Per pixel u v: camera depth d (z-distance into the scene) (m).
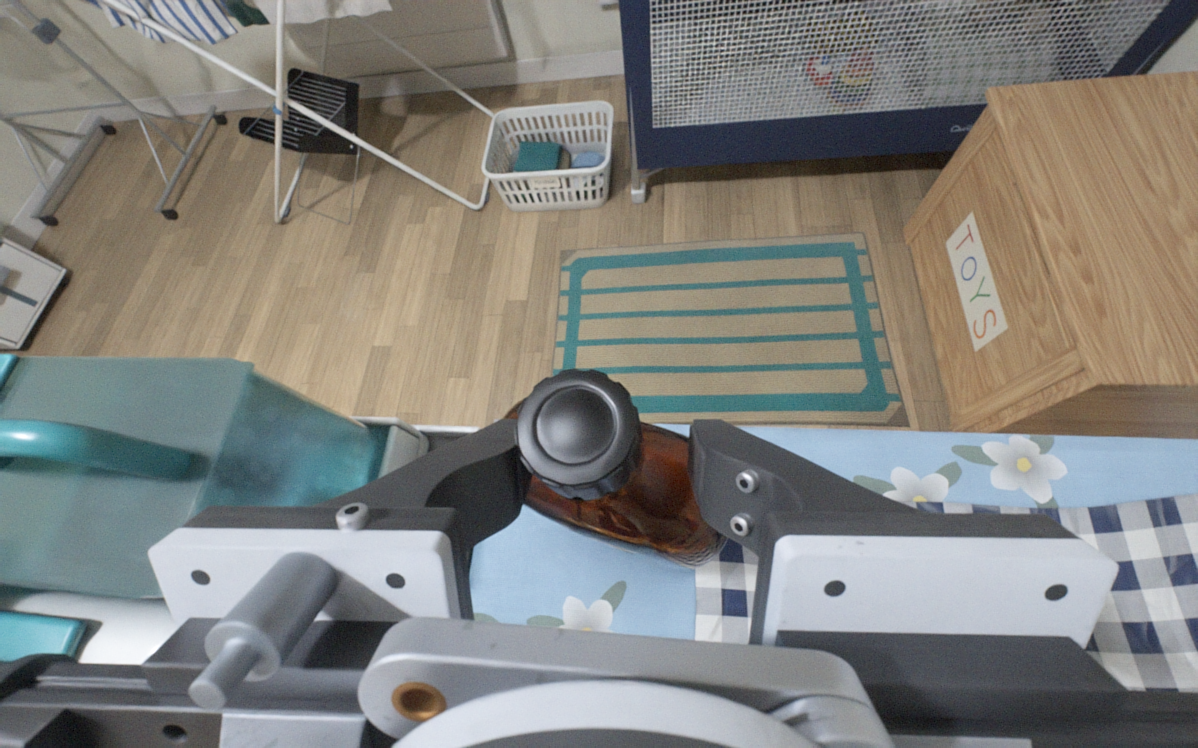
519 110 1.570
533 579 0.304
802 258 1.391
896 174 1.464
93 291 1.791
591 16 1.664
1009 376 0.944
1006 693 0.059
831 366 1.248
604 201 1.572
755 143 1.325
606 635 0.052
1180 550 0.260
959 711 0.060
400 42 1.707
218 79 2.000
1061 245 0.827
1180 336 0.739
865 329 1.275
